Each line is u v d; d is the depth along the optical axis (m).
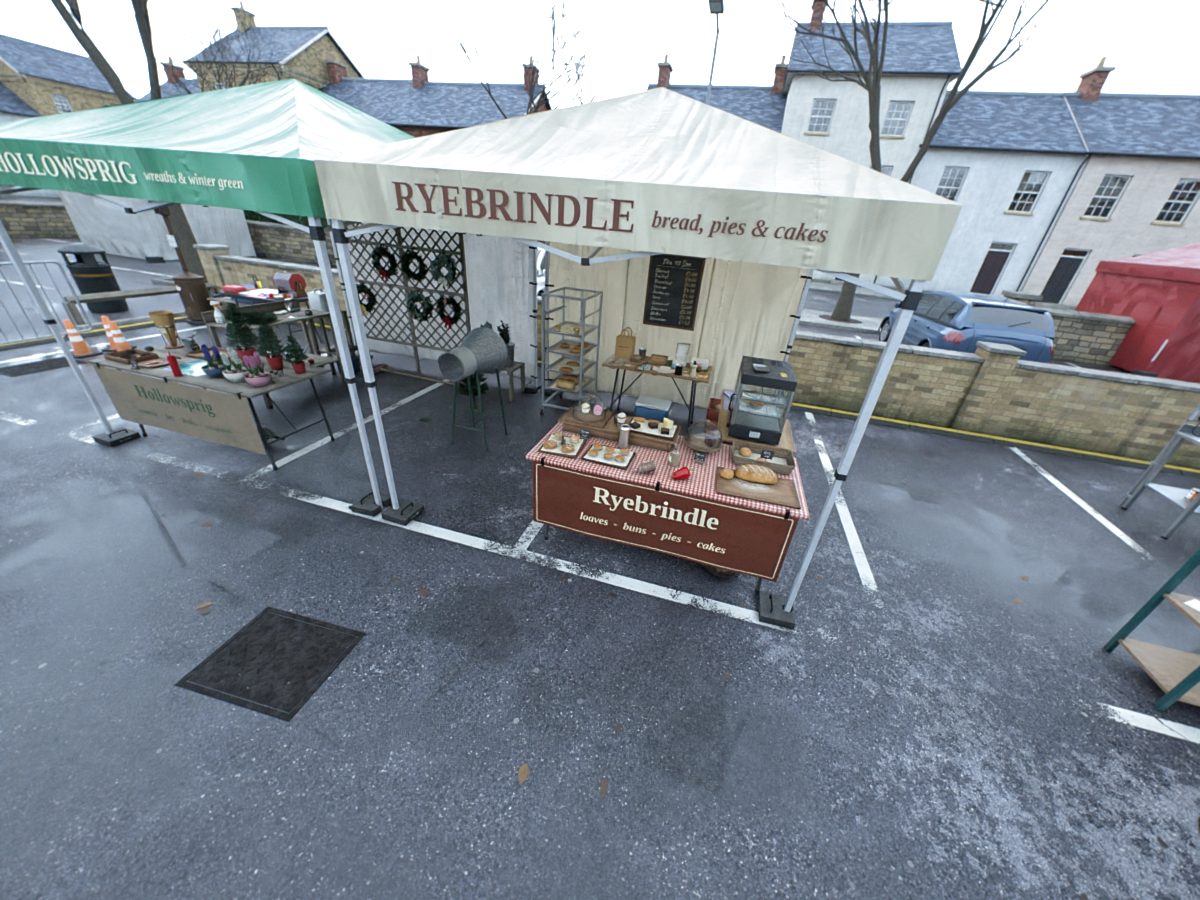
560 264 5.051
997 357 5.242
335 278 7.384
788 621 2.625
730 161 2.090
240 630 2.344
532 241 2.110
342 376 5.622
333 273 7.318
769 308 4.655
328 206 2.299
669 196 1.846
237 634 2.322
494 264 5.262
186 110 3.156
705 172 2.008
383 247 5.375
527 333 5.569
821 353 5.814
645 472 2.749
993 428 5.653
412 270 5.607
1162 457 4.016
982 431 5.705
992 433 5.683
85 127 2.914
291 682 2.120
